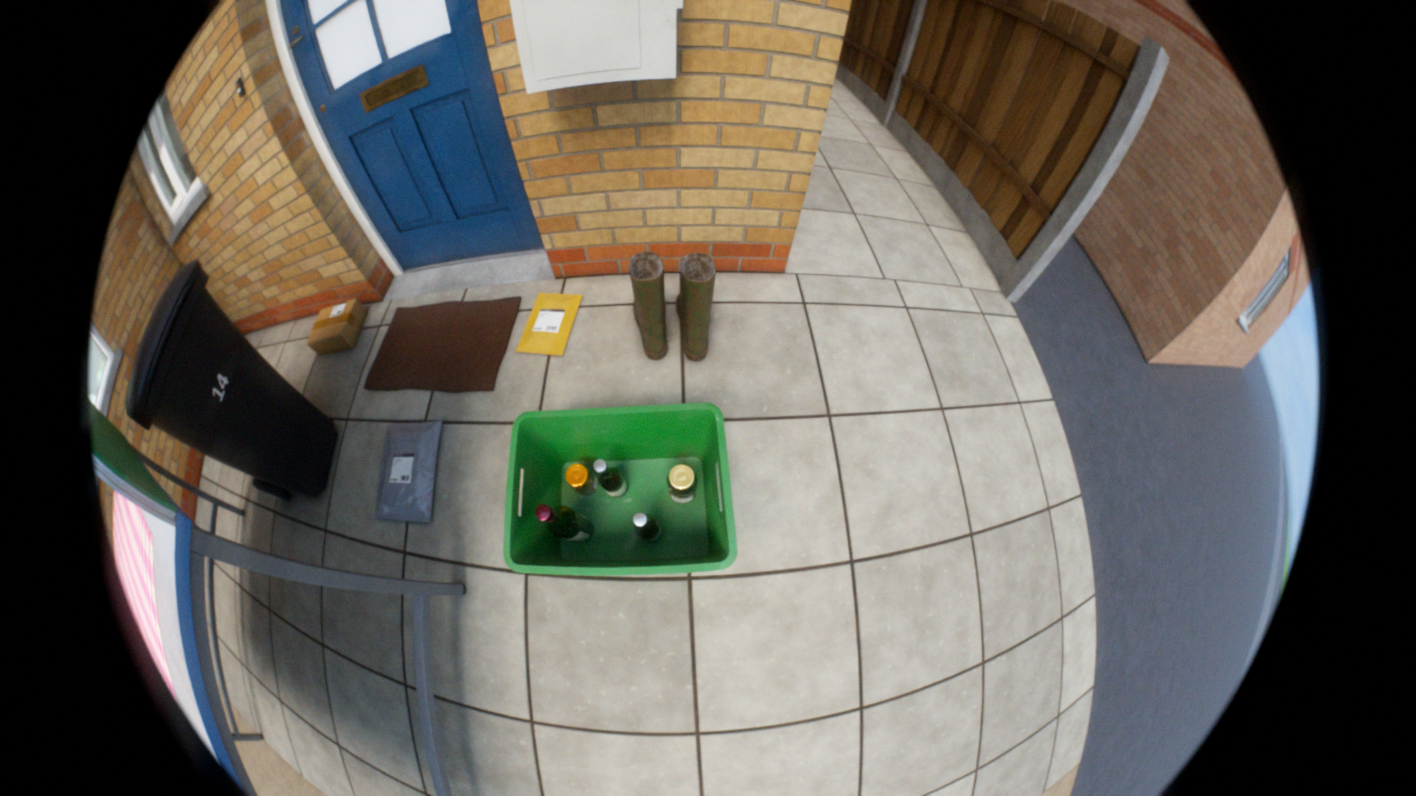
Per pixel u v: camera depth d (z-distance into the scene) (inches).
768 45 26.49
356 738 18.47
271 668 17.96
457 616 31.38
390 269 53.20
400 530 35.12
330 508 34.61
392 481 36.51
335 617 27.37
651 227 47.57
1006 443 43.75
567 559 35.85
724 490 29.60
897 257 60.15
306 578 12.61
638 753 25.94
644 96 31.28
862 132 86.85
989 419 45.54
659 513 38.84
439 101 31.33
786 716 28.51
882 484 41.08
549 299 51.61
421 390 44.38
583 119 32.80
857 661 31.32
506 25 21.42
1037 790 14.78
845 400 46.21
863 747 25.91
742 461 42.12
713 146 37.36
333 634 26.02
